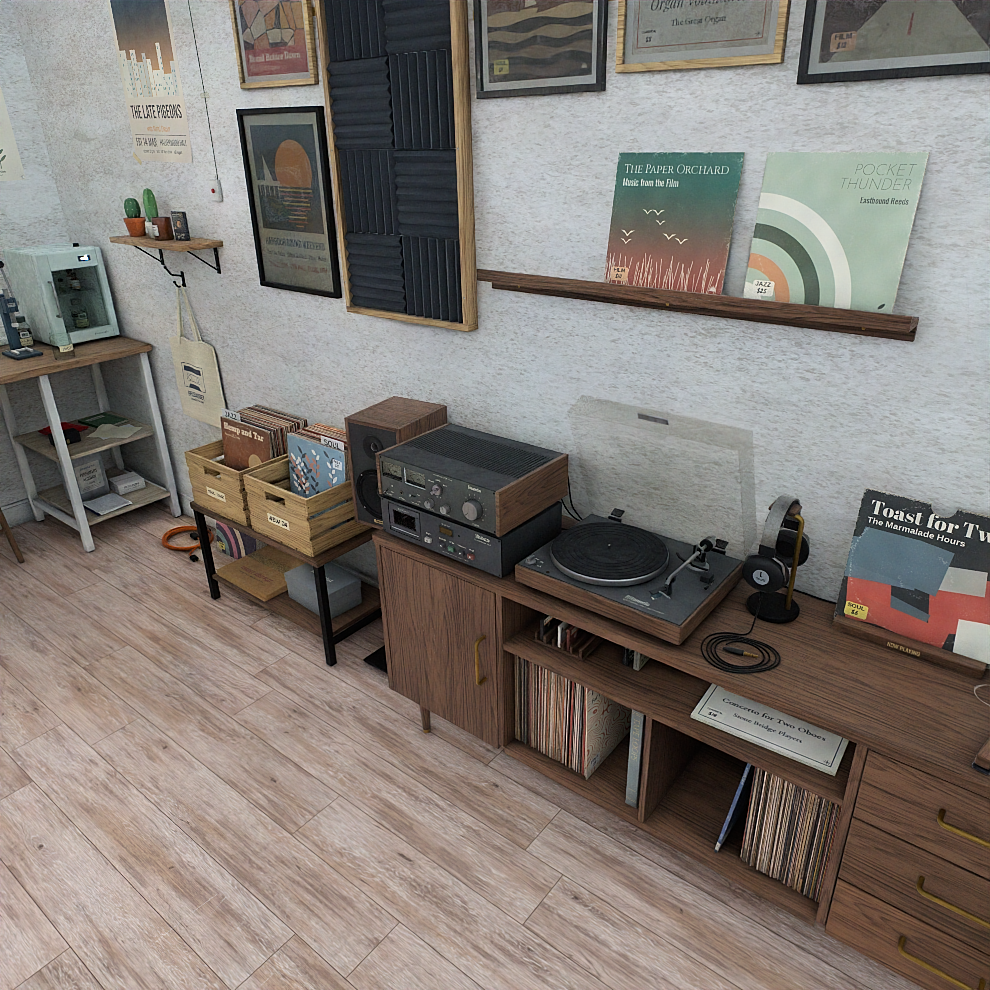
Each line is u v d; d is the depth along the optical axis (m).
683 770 2.073
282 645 2.929
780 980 1.744
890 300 1.554
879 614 1.708
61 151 3.517
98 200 3.461
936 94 1.431
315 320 2.793
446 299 2.318
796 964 1.776
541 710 2.086
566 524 2.236
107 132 3.224
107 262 3.604
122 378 3.918
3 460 3.780
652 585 1.802
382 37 2.126
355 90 2.249
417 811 2.198
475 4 1.935
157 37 2.799
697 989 1.729
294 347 2.927
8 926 1.899
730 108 1.663
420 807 2.211
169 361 3.559
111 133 3.208
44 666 2.839
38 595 3.285
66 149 3.483
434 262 2.294
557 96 1.905
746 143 1.667
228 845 2.105
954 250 1.497
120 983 1.765
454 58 1.993
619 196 1.872
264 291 2.924
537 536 2.037
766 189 1.659
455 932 1.863
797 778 1.580
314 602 2.885
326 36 2.258
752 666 1.627
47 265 3.359
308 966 1.793
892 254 1.536
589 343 2.094
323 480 2.752
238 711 2.596
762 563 1.694
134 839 2.128
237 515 2.858
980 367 1.537
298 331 2.877
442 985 1.747
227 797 2.258
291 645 2.928
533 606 1.883
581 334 2.100
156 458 3.989
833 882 1.608
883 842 1.498
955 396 1.583
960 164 1.444
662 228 1.820
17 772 2.363
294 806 2.223
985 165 1.421
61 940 1.863
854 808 1.513
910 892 1.498
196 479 2.964
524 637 2.039
